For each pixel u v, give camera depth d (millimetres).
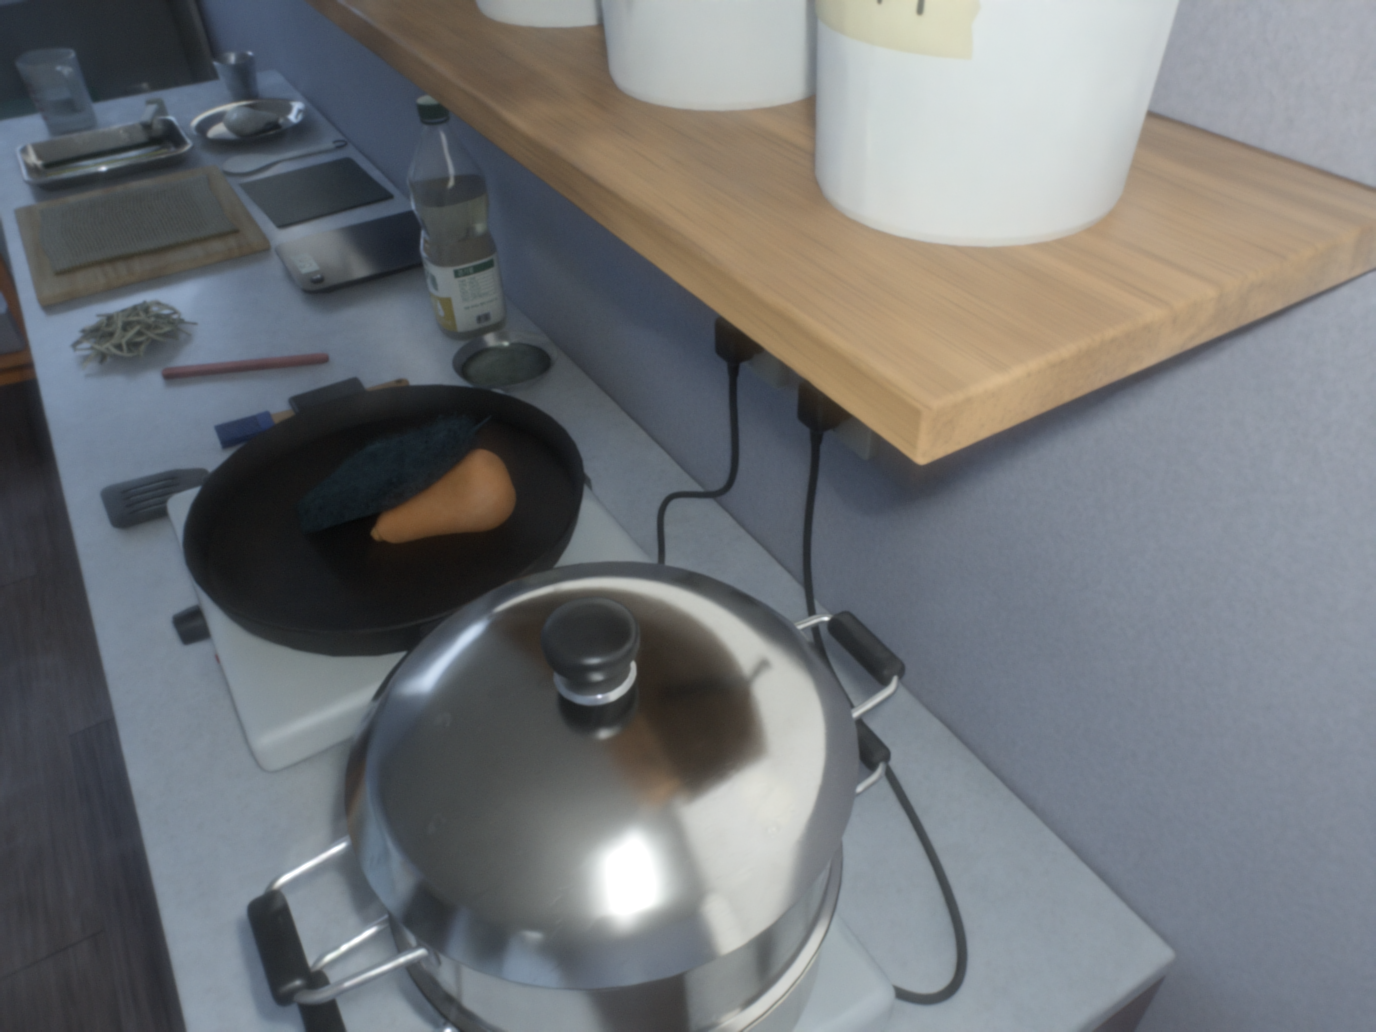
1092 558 592
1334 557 461
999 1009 622
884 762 606
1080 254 353
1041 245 359
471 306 1216
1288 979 577
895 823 722
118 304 1346
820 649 832
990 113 328
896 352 308
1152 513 542
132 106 1951
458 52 554
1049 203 349
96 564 957
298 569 846
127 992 1464
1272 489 475
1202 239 358
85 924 1545
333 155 1726
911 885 686
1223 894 597
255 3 2062
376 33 606
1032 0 304
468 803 427
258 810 746
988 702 733
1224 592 520
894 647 817
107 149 1777
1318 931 546
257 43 2193
